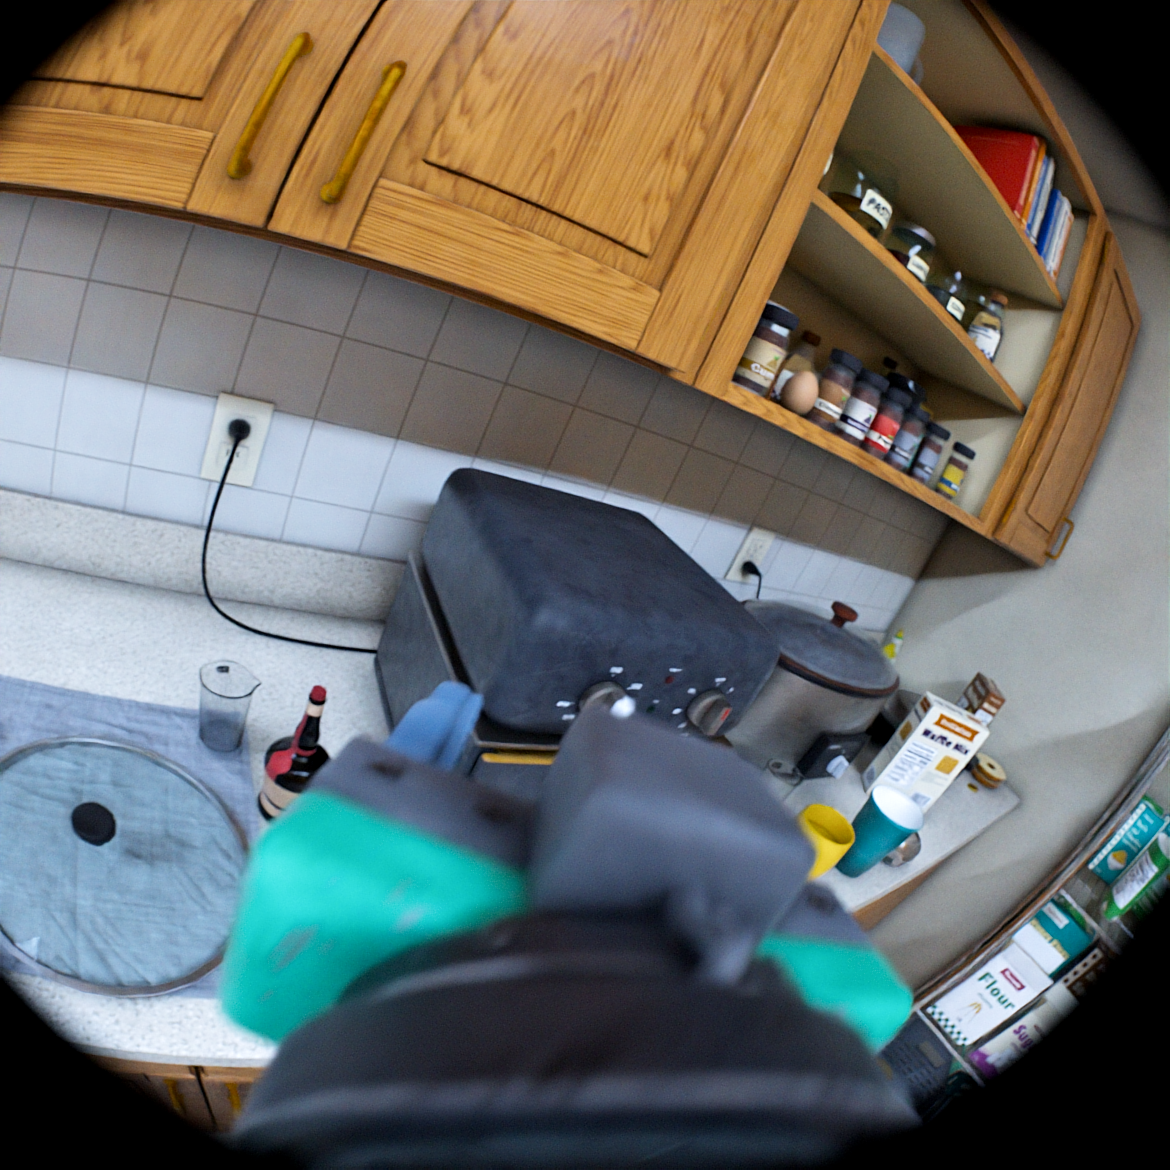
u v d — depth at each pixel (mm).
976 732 851
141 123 262
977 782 1110
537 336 784
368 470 783
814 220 592
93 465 620
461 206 384
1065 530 1153
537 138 377
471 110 350
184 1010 283
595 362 835
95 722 482
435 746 105
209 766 515
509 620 464
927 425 897
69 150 246
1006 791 1114
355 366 711
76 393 570
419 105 339
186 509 702
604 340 501
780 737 834
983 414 985
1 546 587
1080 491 1125
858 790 931
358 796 65
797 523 1168
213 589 756
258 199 327
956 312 819
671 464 973
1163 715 836
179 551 711
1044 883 949
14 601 548
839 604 912
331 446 747
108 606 638
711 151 432
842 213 557
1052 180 693
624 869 52
